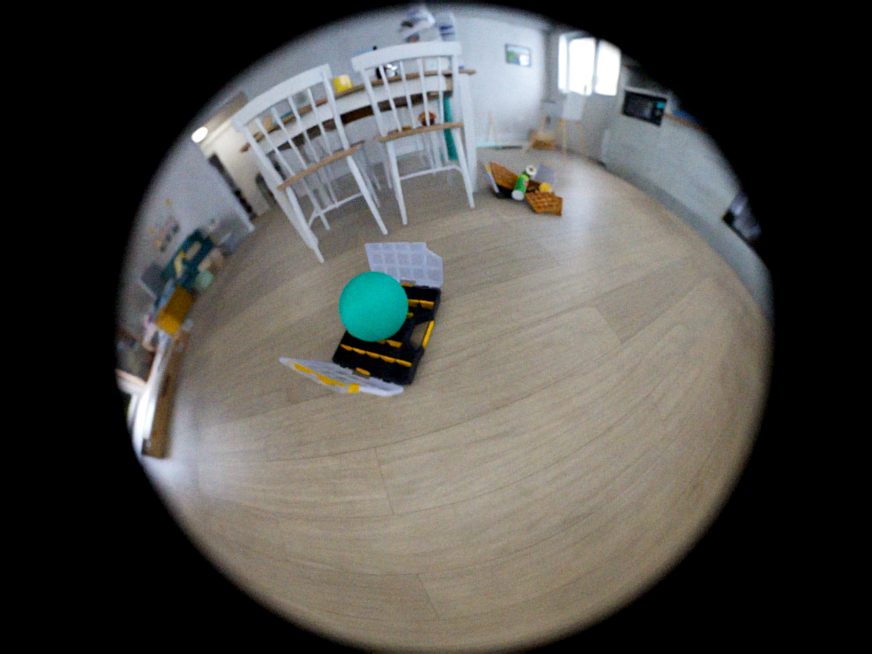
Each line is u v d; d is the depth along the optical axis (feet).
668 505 0.590
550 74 3.848
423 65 3.568
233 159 5.197
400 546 0.929
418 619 0.483
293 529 0.945
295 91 0.720
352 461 1.332
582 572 0.554
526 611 0.443
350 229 3.324
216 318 3.015
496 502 1.066
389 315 1.387
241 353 2.170
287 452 1.381
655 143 2.090
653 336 1.441
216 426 1.545
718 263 1.743
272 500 1.090
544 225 2.562
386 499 1.154
